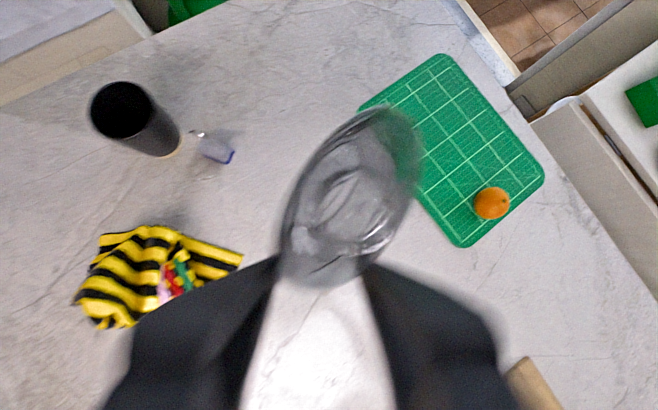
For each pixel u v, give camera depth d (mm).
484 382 63
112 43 540
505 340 436
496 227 462
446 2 1556
